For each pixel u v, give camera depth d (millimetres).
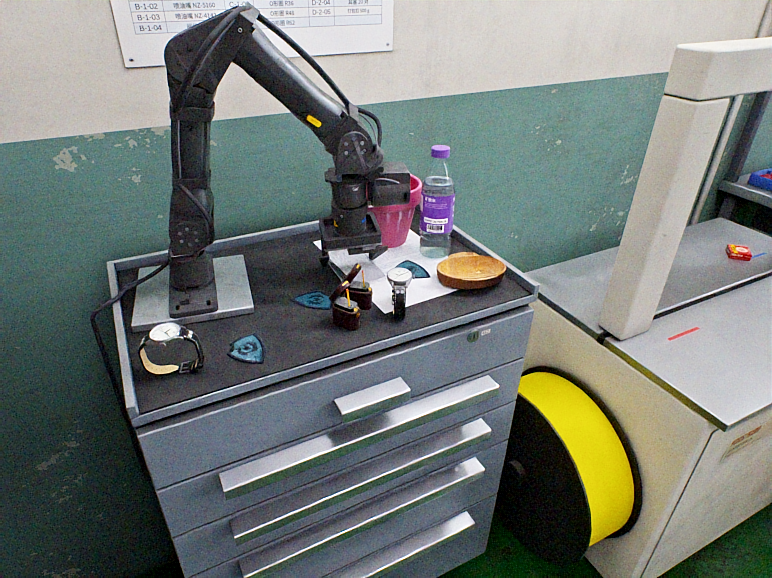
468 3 1085
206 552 858
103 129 893
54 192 904
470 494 1168
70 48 819
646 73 1414
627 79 1392
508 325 936
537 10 1167
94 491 1244
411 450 970
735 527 1588
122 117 897
